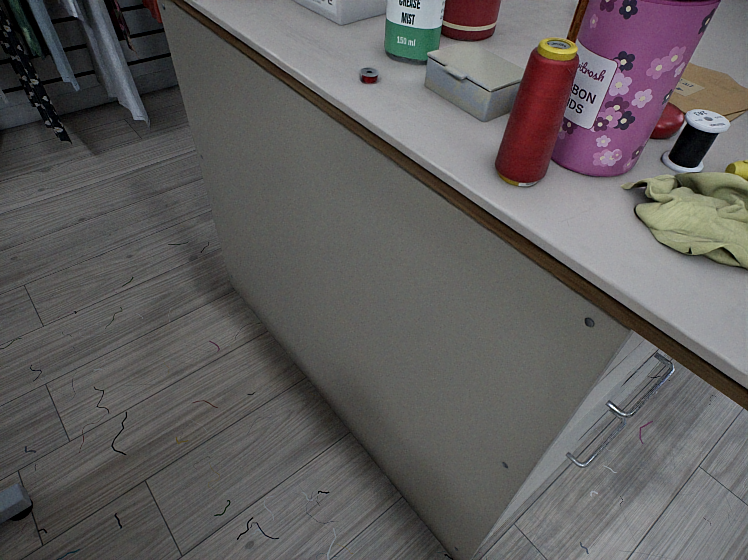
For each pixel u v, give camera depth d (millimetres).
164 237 1553
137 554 950
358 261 714
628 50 362
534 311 469
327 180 678
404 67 575
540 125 379
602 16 365
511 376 545
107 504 1008
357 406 1014
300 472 1069
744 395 325
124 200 1667
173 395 1180
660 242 382
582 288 390
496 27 674
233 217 1107
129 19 1971
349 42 616
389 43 575
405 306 664
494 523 748
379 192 589
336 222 714
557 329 455
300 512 1014
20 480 1033
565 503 1053
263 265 1091
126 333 1297
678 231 378
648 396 790
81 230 1556
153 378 1209
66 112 2020
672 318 329
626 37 358
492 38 647
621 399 1053
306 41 612
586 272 362
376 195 597
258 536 980
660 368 1303
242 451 1095
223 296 1399
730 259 363
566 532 1014
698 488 1091
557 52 346
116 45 1617
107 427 1119
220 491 1035
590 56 384
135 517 994
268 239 986
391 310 701
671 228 380
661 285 350
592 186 429
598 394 585
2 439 1091
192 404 1167
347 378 985
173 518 995
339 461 1090
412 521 1012
